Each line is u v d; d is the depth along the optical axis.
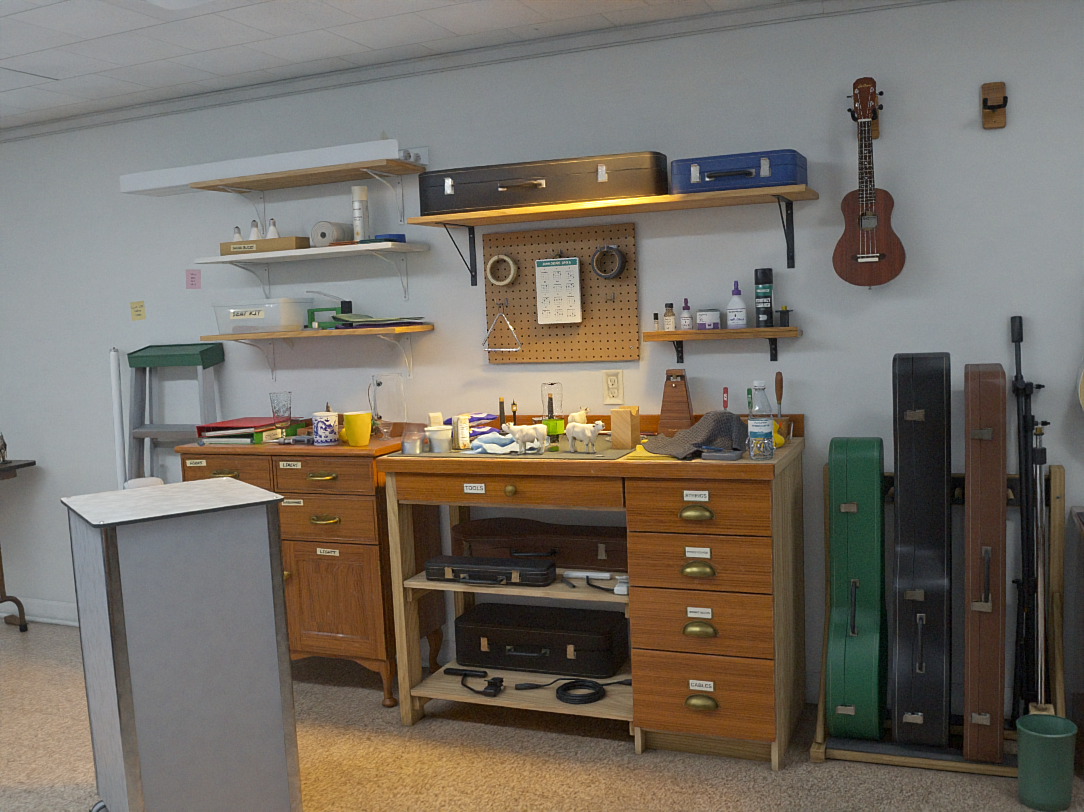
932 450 2.749
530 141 3.440
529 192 3.183
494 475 3.018
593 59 3.327
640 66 3.271
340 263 3.772
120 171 4.129
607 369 3.420
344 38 3.229
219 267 3.985
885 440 3.103
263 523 2.415
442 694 3.182
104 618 2.299
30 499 4.520
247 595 2.401
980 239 2.941
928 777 2.709
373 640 3.368
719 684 2.820
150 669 2.282
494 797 2.732
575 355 3.433
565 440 3.316
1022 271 2.907
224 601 2.371
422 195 3.310
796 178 2.886
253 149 3.868
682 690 2.864
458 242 3.580
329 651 3.441
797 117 3.102
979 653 2.642
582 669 3.259
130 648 2.255
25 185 4.341
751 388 3.243
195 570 2.329
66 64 3.330
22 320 4.426
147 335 4.160
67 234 4.274
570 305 3.379
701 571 2.782
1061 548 2.860
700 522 2.794
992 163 2.907
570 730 3.151
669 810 2.614
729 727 2.822
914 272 3.021
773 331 3.092
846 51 3.027
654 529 2.846
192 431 3.918
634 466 2.828
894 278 2.956
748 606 2.767
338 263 3.775
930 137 2.964
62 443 4.407
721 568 2.785
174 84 3.713
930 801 2.577
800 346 3.171
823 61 3.056
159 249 4.091
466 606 3.594
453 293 3.608
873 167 2.921
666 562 2.843
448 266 3.605
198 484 2.684
